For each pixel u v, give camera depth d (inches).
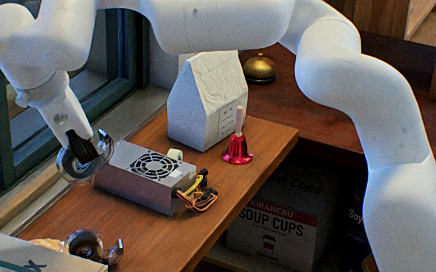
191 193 63.39
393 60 89.81
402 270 43.52
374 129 43.55
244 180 67.27
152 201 63.18
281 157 71.92
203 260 88.97
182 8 42.54
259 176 67.97
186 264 58.41
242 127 74.39
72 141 50.56
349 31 45.02
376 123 43.18
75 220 62.07
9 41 44.45
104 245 59.69
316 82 41.78
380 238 43.12
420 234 42.32
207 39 42.75
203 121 69.18
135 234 60.88
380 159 44.38
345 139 75.53
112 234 60.79
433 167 44.61
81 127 50.23
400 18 96.17
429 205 42.13
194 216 62.96
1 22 44.89
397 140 43.57
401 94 42.65
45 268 52.19
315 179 88.58
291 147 73.81
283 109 79.88
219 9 42.13
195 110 69.24
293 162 91.27
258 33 42.15
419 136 44.06
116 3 46.93
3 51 44.87
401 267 43.45
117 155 64.99
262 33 42.13
